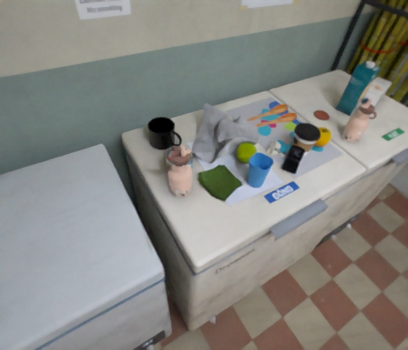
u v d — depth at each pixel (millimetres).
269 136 997
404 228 1808
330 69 1561
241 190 812
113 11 761
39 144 911
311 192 828
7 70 722
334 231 1501
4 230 687
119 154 1135
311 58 1396
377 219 1842
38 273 621
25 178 806
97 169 852
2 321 552
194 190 799
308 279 1519
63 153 985
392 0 1223
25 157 916
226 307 1304
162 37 891
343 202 1101
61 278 617
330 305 1430
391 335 1354
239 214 753
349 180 888
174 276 1012
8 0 633
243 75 1214
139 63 910
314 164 913
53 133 912
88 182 814
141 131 964
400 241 1735
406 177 2148
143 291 684
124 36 824
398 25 1267
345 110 1130
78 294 597
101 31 780
